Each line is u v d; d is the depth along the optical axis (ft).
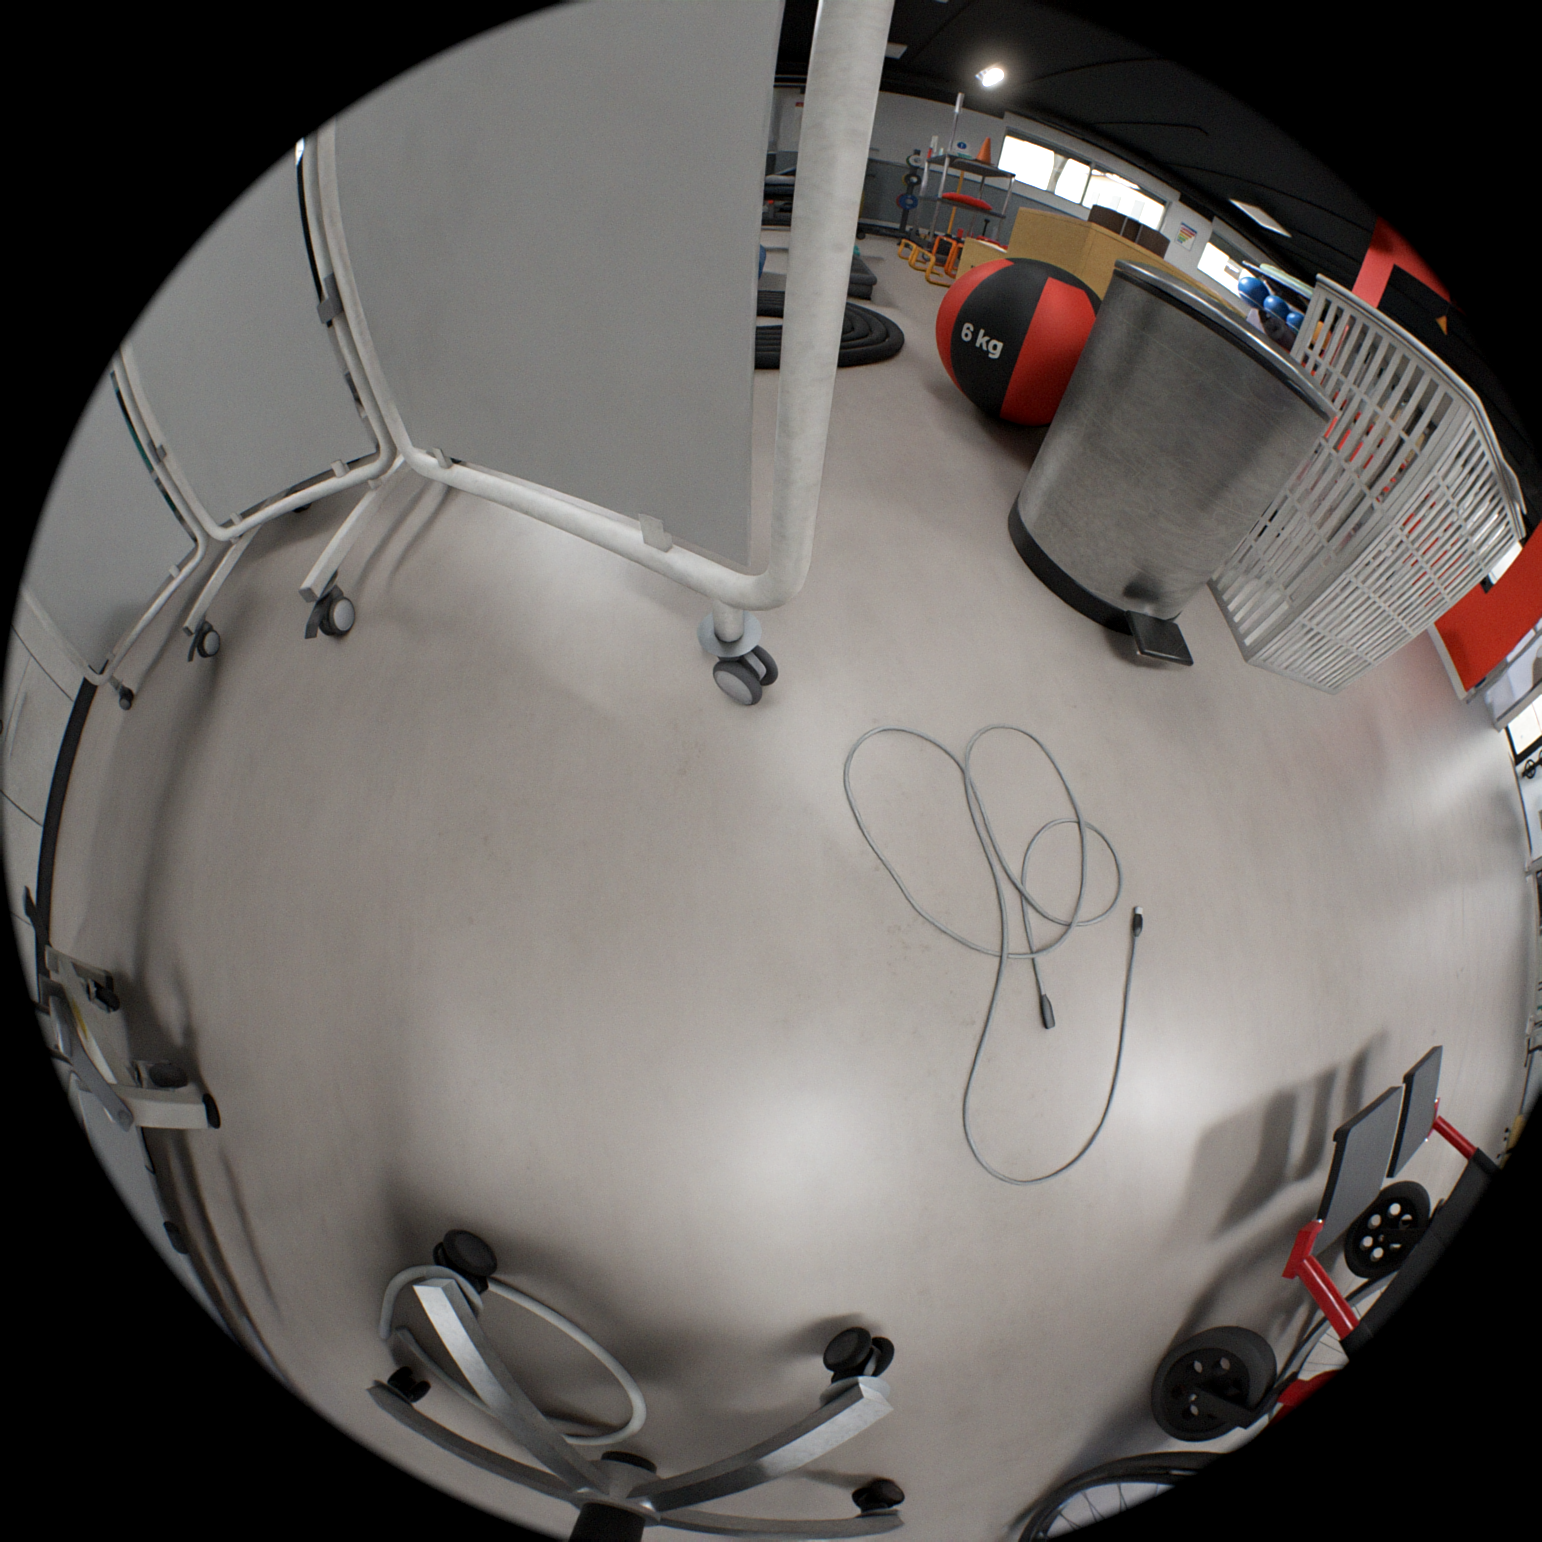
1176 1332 0.555
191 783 1.090
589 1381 0.532
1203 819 1.433
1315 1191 0.733
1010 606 1.732
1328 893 1.345
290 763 1.221
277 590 1.577
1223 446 0.912
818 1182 0.939
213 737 1.200
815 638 1.577
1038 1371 0.590
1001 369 1.911
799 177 0.283
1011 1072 1.078
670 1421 0.481
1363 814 1.556
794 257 0.394
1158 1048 1.101
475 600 1.563
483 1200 0.794
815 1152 0.974
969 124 6.270
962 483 2.070
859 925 1.221
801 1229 0.878
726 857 1.266
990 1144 0.993
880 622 1.630
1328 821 1.502
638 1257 0.797
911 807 1.364
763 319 3.081
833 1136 0.995
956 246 4.784
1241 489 1.000
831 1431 0.364
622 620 1.554
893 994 1.154
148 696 1.205
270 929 0.972
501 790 1.280
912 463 2.100
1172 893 1.310
